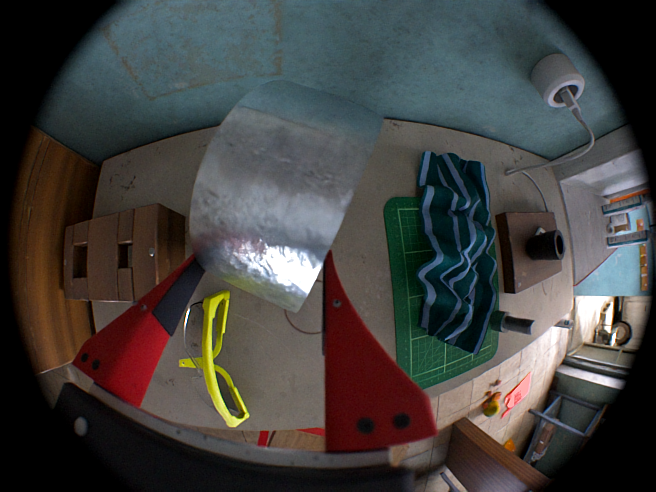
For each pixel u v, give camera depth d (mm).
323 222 73
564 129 195
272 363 189
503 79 146
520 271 221
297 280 83
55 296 107
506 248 232
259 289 96
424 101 212
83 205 166
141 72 101
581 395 795
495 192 257
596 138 174
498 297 232
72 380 645
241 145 68
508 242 228
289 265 80
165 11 58
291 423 181
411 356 206
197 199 72
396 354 205
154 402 157
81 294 117
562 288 267
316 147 71
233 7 79
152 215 142
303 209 72
